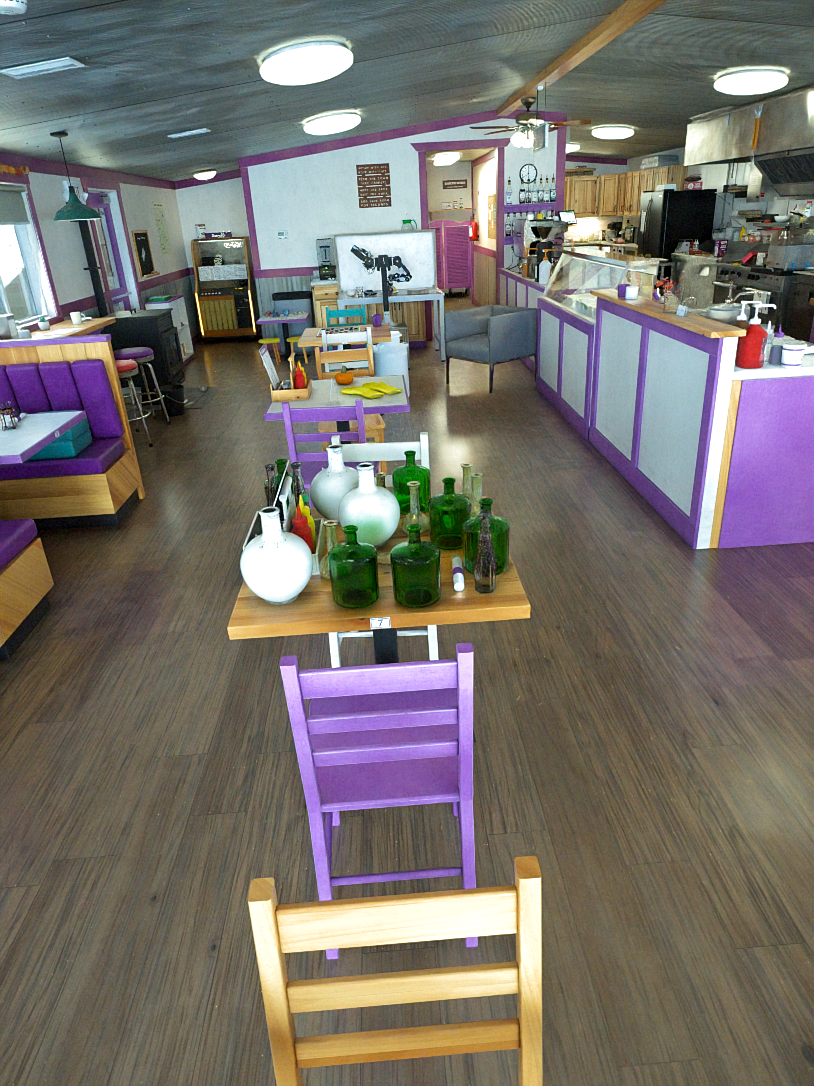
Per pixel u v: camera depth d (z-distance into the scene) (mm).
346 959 1727
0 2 2421
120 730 2555
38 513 4199
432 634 2573
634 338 4326
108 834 2120
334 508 2223
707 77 6349
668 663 2760
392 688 1411
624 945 1724
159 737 2510
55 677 2879
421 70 5287
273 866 1985
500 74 6147
